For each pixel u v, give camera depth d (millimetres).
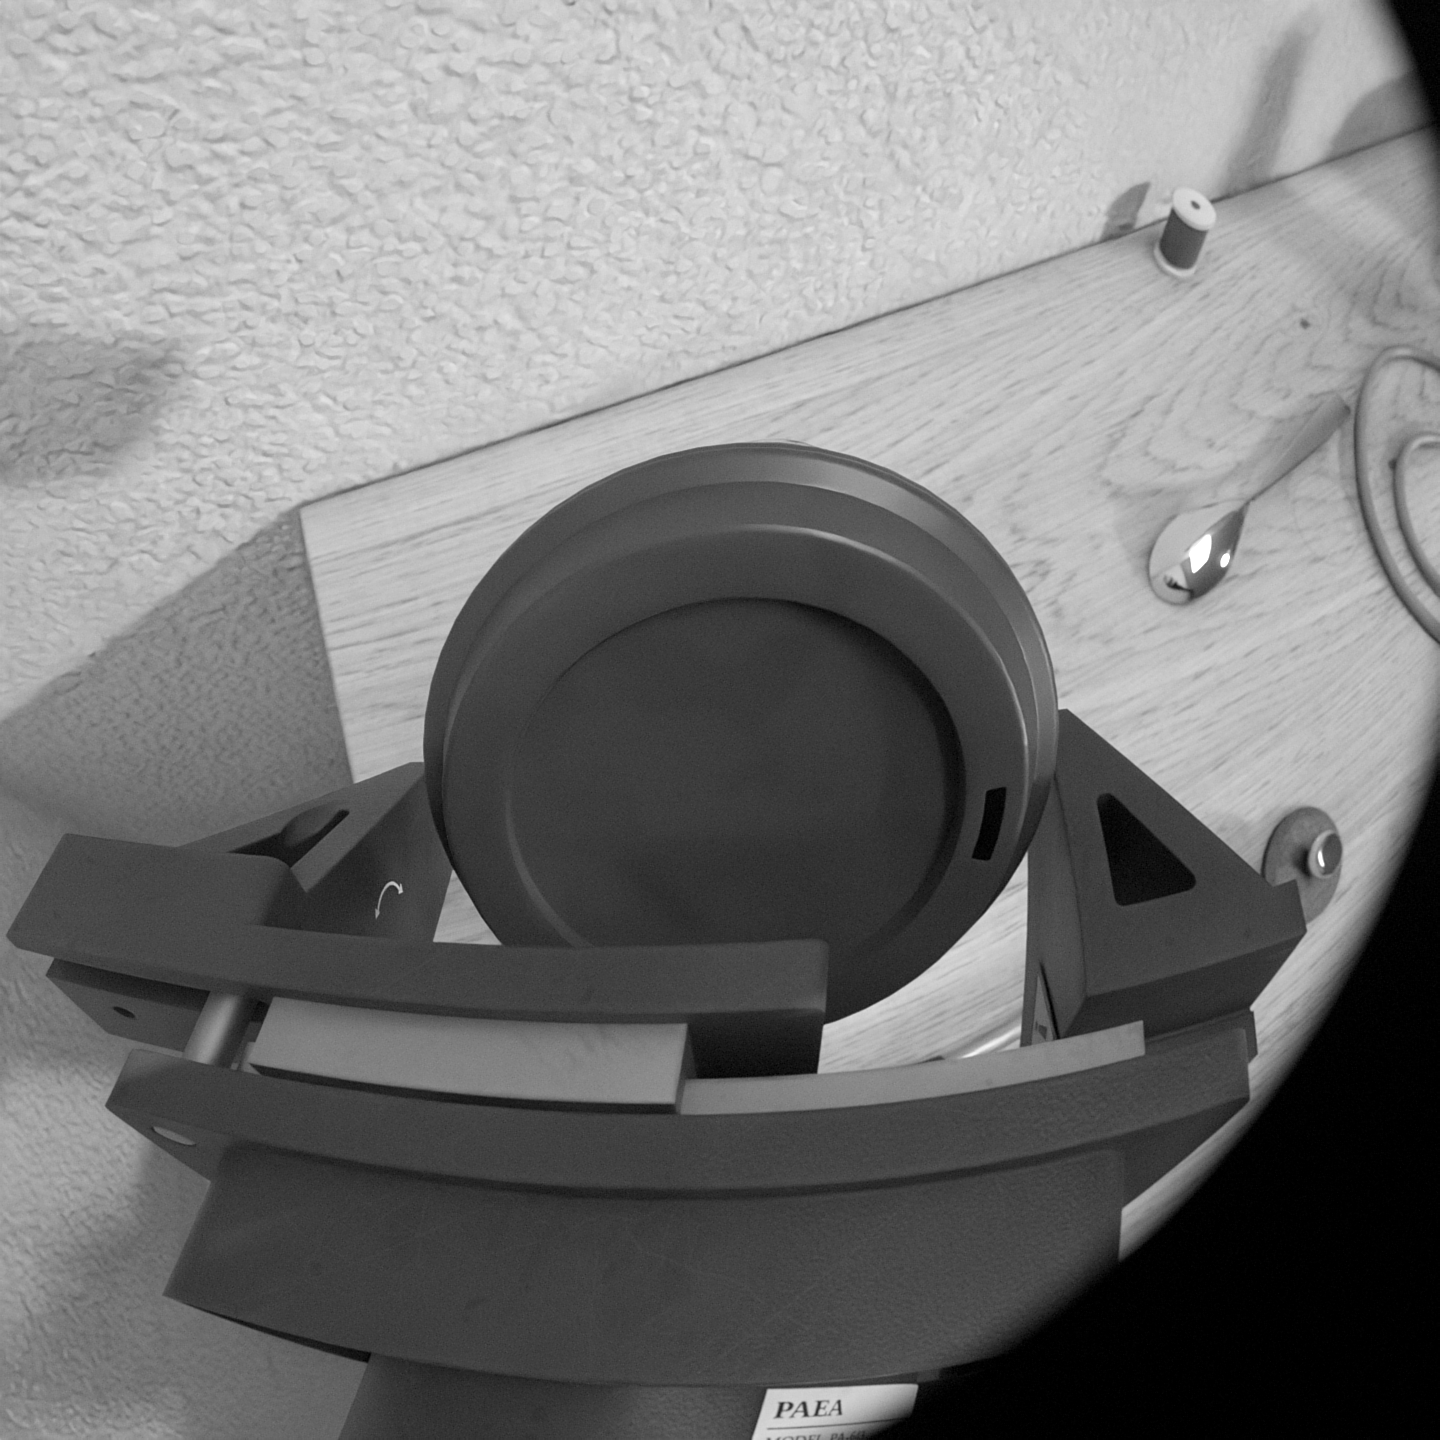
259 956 91
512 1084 73
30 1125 498
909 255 409
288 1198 69
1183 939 71
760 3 295
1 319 340
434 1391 53
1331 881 215
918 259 412
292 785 749
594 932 118
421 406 425
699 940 114
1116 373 381
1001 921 278
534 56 301
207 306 357
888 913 105
